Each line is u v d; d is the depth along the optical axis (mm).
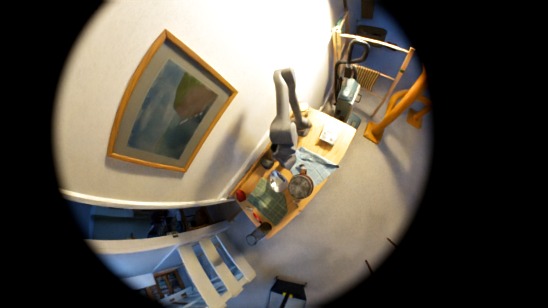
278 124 305
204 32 250
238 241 1343
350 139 502
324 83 995
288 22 380
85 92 124
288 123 296
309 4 369
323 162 553
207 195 671
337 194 934
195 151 429
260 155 772
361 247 510
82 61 89
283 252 965
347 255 555
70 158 124
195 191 577
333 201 931
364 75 627
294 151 339
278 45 425
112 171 246
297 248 908
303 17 404
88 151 170
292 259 863
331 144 545
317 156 581
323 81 953
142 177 338
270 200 661
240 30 303
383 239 395
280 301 565
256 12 287
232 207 1642
